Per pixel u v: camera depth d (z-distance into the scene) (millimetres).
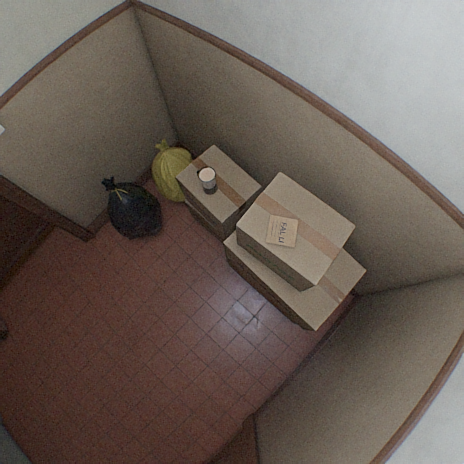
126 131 1534
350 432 687
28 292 1815
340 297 1187
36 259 1888
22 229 1691
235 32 765
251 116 1089
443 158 578
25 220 1669
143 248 1894
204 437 1526
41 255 1897
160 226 1857
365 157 797
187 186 1403
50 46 851
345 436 689
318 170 1042
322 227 992
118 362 1675
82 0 809
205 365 1666
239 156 1473
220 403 1592
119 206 1538
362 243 1199
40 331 1732
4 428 1484
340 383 1011
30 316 1763
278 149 1139
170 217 1953
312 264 955
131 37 1109
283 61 735
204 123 1464
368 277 1408
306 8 541
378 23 454
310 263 956
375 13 441
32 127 1030
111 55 1102
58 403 1582
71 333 1730
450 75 423
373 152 755
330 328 1690
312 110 813
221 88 1078
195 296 1794
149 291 1809
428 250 867
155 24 1005
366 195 931
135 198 1584
